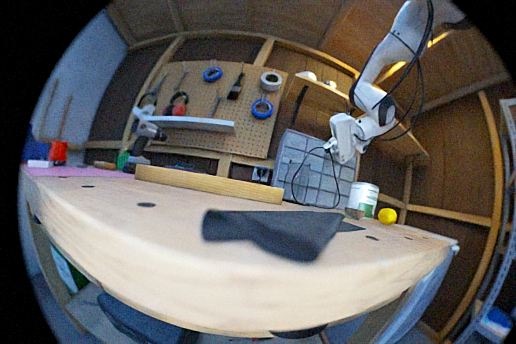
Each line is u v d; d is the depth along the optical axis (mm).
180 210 91
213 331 104
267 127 598
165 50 371
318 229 76
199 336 304
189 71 438
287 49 599
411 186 951
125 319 126
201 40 436
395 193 967
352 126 324
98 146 336
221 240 60
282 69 625
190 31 347
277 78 524
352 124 318
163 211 76
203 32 383
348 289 58
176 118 408
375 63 200
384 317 213
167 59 393
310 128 721
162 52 369
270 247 65
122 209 50
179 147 535
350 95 325
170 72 402
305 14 327
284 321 52
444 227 563
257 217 91
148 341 128
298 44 560
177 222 67
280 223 85
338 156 451
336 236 116
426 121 703
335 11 254
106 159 413
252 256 55
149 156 529
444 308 324
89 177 76
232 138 570
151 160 536
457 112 346
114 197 60
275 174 539
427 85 459
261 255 58
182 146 539
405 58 123
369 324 243
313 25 410
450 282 376
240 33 456
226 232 72
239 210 142
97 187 60
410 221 920
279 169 499
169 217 70
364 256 74
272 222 85
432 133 666
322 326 107
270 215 112
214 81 492
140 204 71
